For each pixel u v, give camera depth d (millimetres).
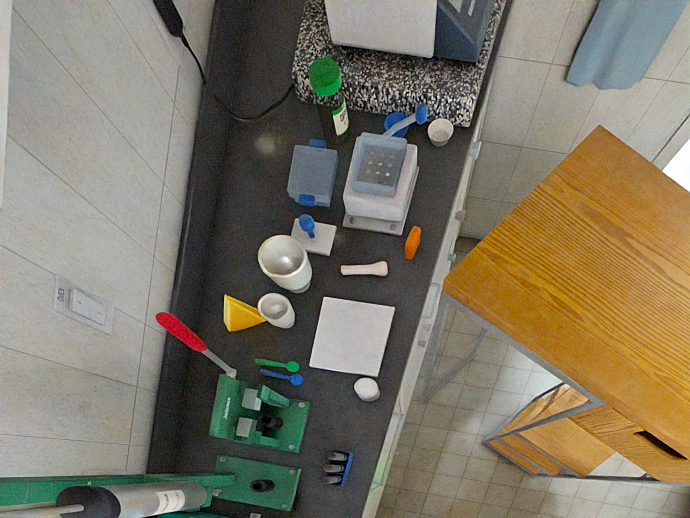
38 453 455
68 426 483
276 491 684
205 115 526
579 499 1549
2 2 206
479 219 1262
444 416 1512
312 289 618
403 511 1610
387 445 1293
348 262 606
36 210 376
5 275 368
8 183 348
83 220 423
